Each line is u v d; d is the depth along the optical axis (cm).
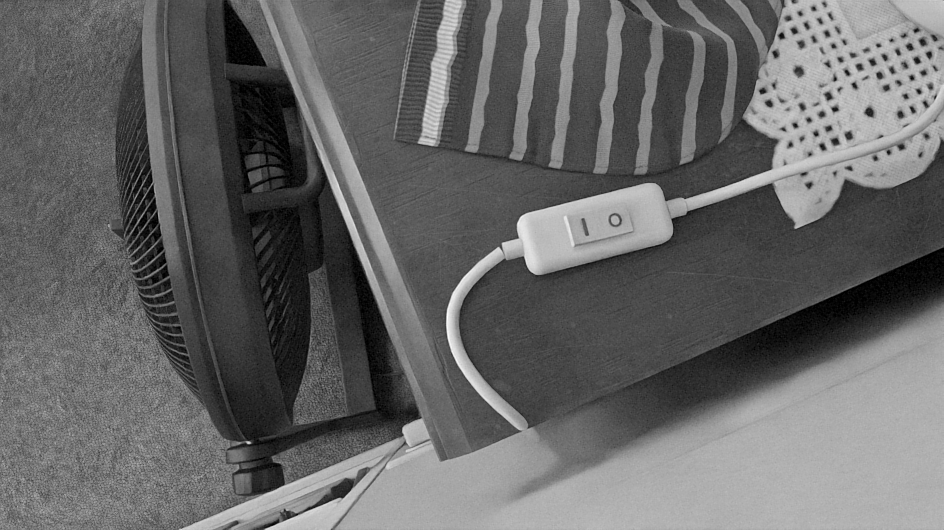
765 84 27.8
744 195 27.2
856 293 45.1
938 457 13.8
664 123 27.2
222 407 59.3
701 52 26.3
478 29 27.8
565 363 26.1
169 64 53.3
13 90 108.8
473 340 26.2
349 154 27.3
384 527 32.7
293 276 62.9
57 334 103.0
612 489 22.3
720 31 27.3
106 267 104.6
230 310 53.8
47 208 105.9
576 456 30.4
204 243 51.9
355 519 39.0
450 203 27.0
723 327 26.4
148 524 99.0
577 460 29.4
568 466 28.9
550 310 26.4
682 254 26.8
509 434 25.7
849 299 43.6
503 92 27.5
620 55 26.3
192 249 51.7
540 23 27.1
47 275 104.3
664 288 26.6
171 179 51.1
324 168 28.5
